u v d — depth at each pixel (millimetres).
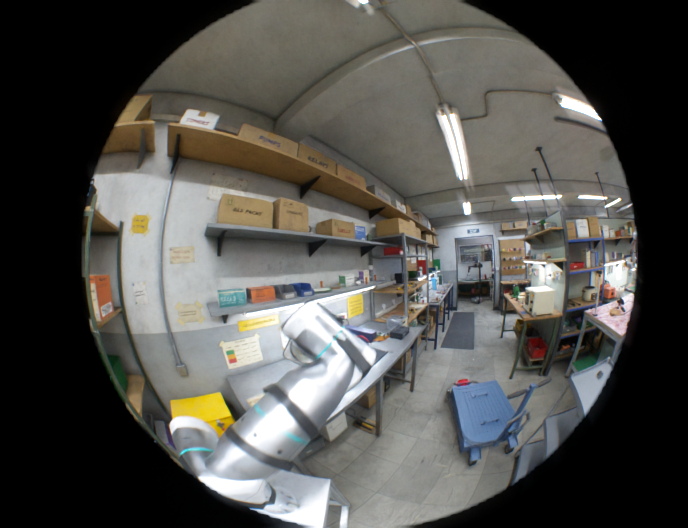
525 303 1351
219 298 628
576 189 1024
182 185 549
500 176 1893
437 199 2817
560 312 871
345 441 839
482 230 3919
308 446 642
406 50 357
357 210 1898
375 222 2205
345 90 675
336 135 1385
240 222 699
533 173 1488
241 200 698
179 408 238
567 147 572
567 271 832
